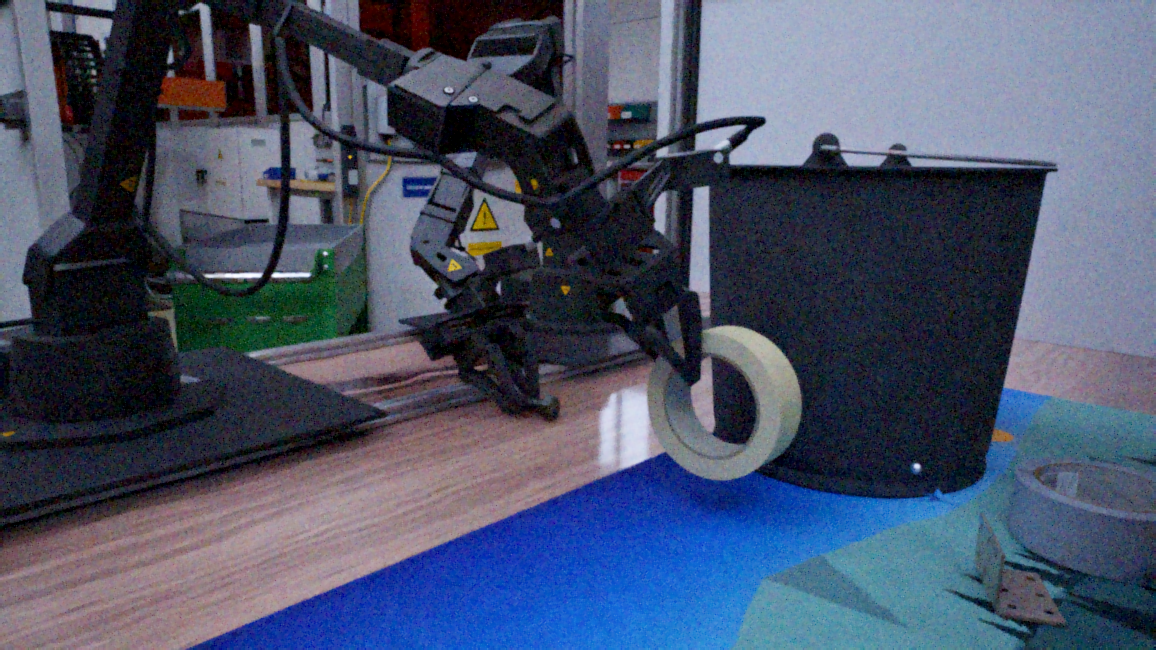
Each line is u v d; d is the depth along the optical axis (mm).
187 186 6057
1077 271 1190
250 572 515
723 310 698
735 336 576
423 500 626
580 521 591
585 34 4024
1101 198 1158
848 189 586
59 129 1292
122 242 721
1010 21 1207
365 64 562
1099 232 1165
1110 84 1133
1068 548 533
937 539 574
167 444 667
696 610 476
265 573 513
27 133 1391
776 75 1484
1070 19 1155
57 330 691
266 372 894
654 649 438
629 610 475
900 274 591
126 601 480
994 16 1221
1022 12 1195
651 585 504
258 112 5831
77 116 4706
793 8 1444
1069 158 1178
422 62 553
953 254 589
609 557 538
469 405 870
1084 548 526
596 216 559
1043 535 547
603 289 620
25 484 584
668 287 533
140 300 761
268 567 521
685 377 585
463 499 628
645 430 797
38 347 679
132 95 662
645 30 7281
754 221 641
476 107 532
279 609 473
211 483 653
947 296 597
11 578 506
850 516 608
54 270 685
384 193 2943
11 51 1394
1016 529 573
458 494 638
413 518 594
